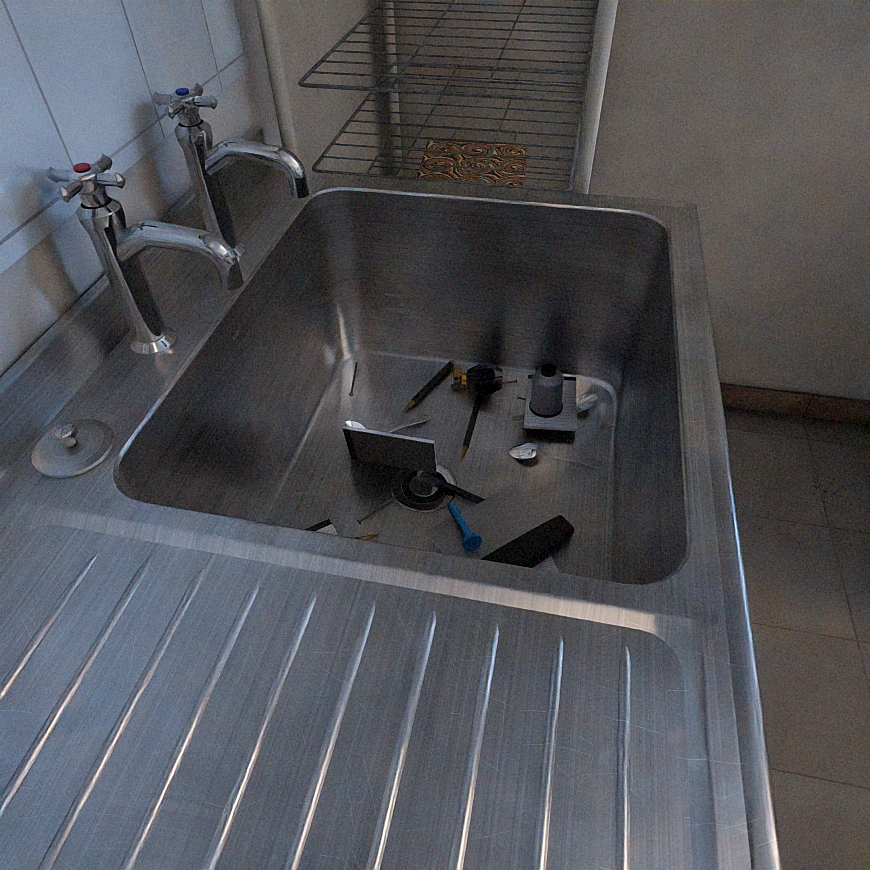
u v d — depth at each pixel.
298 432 0.958
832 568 1.511
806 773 1.211
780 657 1.366
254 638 0.459
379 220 0.945
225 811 0.382
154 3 0.680
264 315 0.813
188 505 0.690
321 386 1.028
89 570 0.501
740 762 0.392
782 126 1.352
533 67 1.370
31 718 0.424
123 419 0.605
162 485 0.641
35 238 0.570
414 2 1.224
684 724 0.414
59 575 0.498
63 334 0.605
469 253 0.951
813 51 1.250
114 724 0.419
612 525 0.854
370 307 1.053
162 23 0.697
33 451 0.573
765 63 1.280
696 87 1.334
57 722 0.422
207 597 0.483
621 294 0.941
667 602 0.466
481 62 1.384
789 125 1.348
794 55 1.261
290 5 0.996
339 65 1.223
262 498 0.864
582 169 0.893
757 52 1.270
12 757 0.407
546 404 0.960
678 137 1.408
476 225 0.919
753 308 1.658
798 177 1.415
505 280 0.968
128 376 0.648
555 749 0.405
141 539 0.519
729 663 0.434
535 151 1.493
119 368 0.656
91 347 0.644
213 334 0.702
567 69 1.360
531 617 0.467
